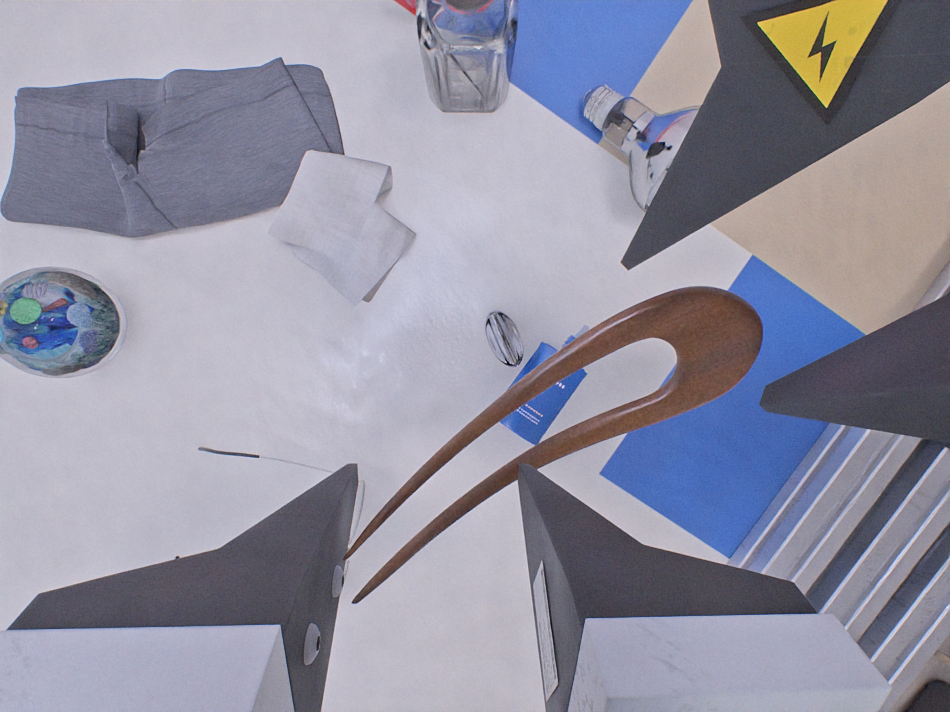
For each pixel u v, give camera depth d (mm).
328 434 418
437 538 429
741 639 70
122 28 383
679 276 410
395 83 391
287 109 383
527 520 120
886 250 411
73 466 417
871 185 405
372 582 115
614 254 407
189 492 421
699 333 134
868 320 416
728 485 429
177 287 403
